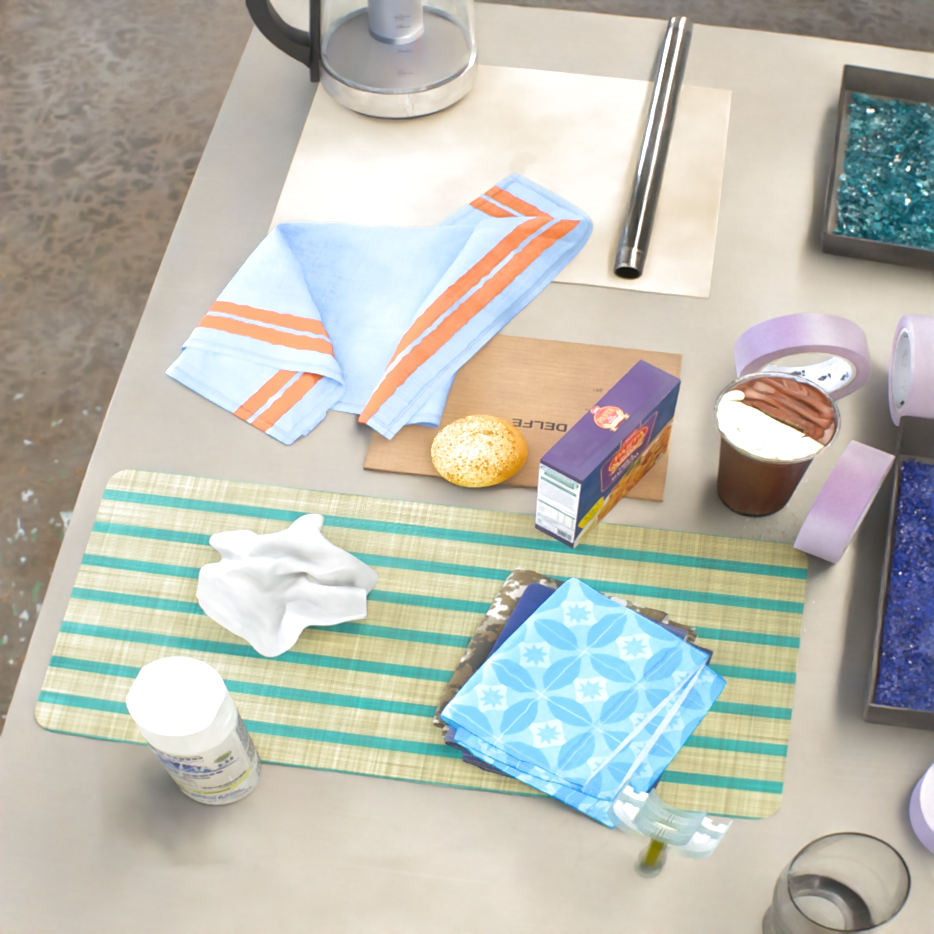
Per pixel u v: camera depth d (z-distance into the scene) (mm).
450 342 1549
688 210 1647
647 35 1784
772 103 1729
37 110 2666
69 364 2394
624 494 1467
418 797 1331
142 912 1278
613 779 1316
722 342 1564
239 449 1504
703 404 1527
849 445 1386
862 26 2764
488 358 1550
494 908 1280
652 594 1424
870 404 1527
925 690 1363
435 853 1305
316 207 1651
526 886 1290
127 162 2600
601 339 1566
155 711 1155
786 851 1302
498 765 1324
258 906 1281
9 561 2224
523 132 1703
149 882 1291
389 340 1553
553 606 1378
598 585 1429
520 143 1695
